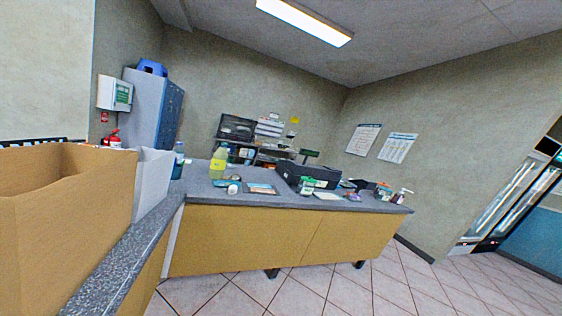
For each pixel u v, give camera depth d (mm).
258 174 1269
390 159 2506
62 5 1401
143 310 654
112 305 281
